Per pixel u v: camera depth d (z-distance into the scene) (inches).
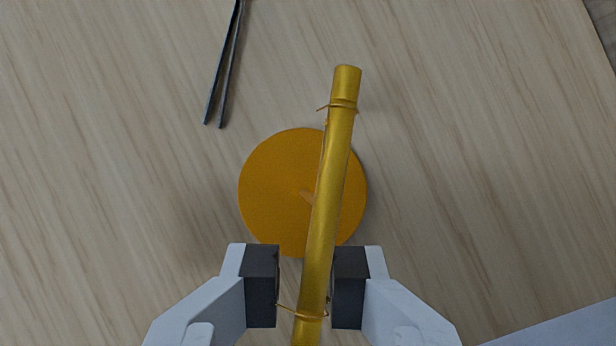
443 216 7.89
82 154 7.37
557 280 8.06
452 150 7.93
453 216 7.91
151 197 7.45
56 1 7.38
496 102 8.02
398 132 7.85
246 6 7.65
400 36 7.89
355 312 4.39
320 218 3.93
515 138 8.04
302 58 7.72
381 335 4.13
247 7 7.66
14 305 7.23
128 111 7.45
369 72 7.82
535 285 8.02
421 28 7.92
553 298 8.04
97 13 7.43
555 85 8.13
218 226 7.54
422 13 7.93
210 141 7.56
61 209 7.32
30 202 7.28
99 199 7.38
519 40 8.08
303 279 3.96
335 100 4.03
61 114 7.35
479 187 7.96
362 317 4.39
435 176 7.89
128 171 7.43
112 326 7.36
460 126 7.95
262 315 4.41
